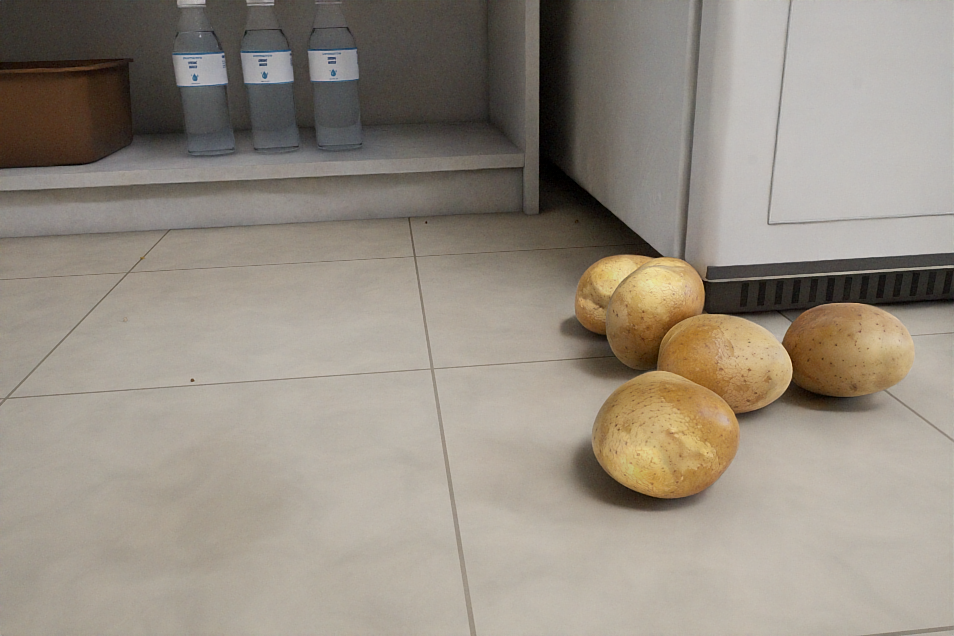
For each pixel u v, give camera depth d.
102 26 1.248
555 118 1.161
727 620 0.351
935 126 0.622
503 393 0.565
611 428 0.427
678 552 0.395
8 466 0.489
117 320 0.724
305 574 0.387
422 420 0.531
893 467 0.463
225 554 0.403
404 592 0.373
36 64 1.180
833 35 0.589
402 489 0.454
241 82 1.298
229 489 0.459
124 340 0.678
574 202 1.123
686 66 0.653
